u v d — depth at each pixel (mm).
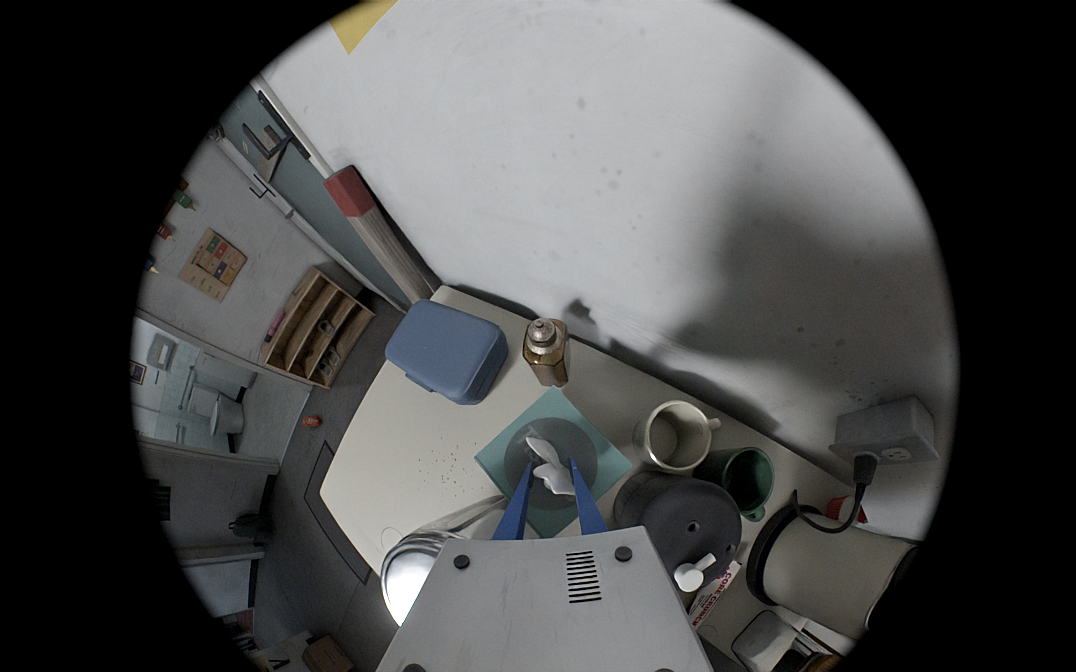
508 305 441
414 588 118
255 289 793
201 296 458
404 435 379
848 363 105
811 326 117
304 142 160
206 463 592
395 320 1486
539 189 167
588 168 129
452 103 106
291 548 988
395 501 339
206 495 557
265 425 1474
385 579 122
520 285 345
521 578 58
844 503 167
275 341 905
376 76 78
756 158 64
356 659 623
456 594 51
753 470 224
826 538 125
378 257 393
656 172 108
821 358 127
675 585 131
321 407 1366
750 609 179
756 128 50
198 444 963
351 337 1471
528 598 50
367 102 106
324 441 1255
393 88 92
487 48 60
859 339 85
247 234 598
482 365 325
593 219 171
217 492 660
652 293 212
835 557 96
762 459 204
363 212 273
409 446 371
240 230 545
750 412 278
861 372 98
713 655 153
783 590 135
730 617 184
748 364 205
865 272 57
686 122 70
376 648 683
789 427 236
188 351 898
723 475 203
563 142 117
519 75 77
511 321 422
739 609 185
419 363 336
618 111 82
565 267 251
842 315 88
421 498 336
